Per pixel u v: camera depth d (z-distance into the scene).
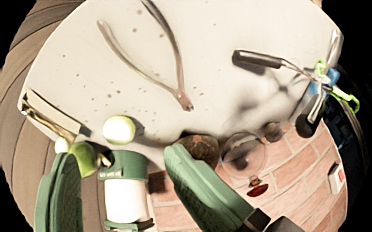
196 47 0.082
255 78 0.120
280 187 0.231
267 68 0.110
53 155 0.154
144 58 0.080
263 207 0.216
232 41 0.081
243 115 0.180
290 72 0.120
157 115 0.134
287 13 0.051
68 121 0.090
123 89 0.096
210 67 0.099
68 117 0.096
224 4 0.054
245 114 0.179
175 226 0.238
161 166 0.292
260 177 0.273
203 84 0.114
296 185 0.211
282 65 0.077
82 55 0.058
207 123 0.172
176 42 0.069
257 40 0.081
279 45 0.085
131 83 0.094
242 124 0.205
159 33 0.067
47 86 0.057
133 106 0.115
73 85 0.073
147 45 0.072
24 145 0.064
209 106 0.143
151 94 0.109
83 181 0.225
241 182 0.282
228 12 0.060
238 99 0.144
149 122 0.141
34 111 0.052
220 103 0.143
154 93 0.109
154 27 0.063
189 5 0.054
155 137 0.171
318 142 0.248
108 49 0.064
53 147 0.162
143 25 0.059
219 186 0.051
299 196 0.185
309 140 0.271
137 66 0.078
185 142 0.148
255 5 0.052
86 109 0.098
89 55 0.061
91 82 0.079
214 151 0.152
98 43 0.057
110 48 0.064
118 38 0.061
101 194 0.270
